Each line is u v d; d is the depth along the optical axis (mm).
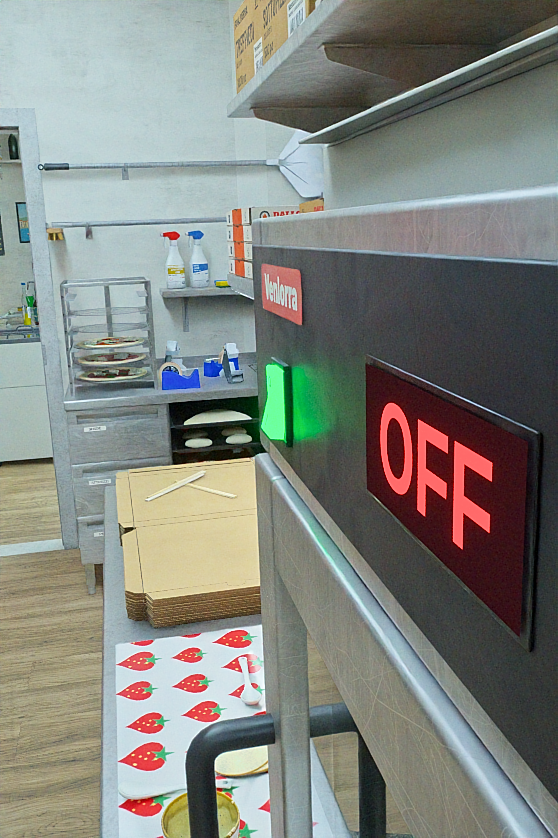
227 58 3621
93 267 3704
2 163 7465
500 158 198
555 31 155
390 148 269
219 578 1378
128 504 1775
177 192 3707
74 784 2264
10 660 2944
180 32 3554
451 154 225
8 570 3748
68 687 2753
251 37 1703
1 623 3232
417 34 1153
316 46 1205
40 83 3482
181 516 1687
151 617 1323
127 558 1478
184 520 1663
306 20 1148
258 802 909
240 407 3684
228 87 3650
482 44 1233
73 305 3723
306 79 1467
